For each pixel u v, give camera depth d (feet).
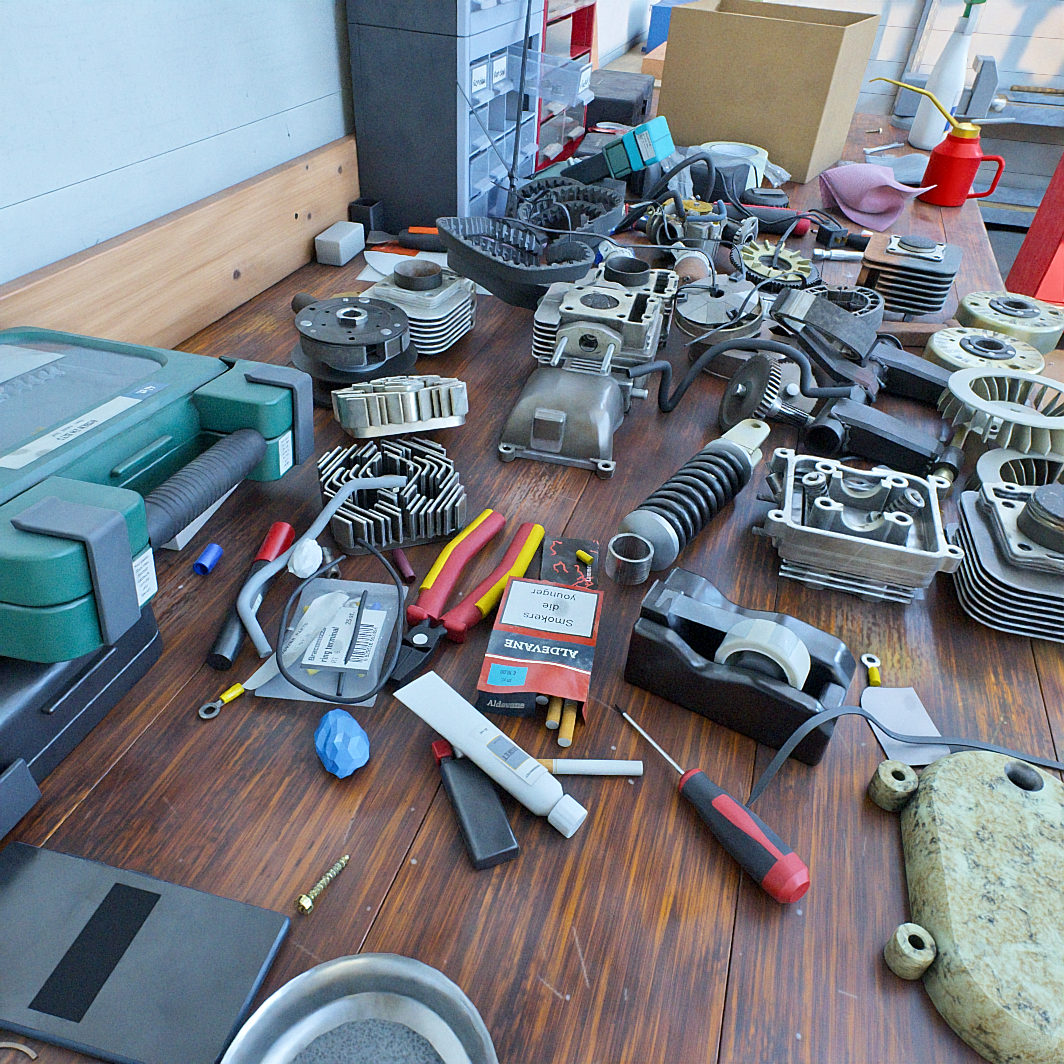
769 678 1.557
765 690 1.543
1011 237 13.689
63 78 2.243
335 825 1.437
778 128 4.716
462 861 1.397
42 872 1.320
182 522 1.616
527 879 1.379
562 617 1.760
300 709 1.628
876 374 2.690
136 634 1.603
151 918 1.271
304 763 1.532
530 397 2.353
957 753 1.537
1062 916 1.300
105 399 1.806
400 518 1.960
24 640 1.345
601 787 1.526
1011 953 1.249
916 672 1.802
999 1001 1.195
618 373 2.521
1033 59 13.450
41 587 1.297
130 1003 1.179
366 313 2.536
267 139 3.111
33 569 1.279
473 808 1.436
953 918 1.284
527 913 1.334
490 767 1.463
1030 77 13.587
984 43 13.515
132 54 2.440
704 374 2.860
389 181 3.631
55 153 2.269
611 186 3.964
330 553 1.959
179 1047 1.140
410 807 1.472
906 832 1.469
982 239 4.152
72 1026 1.155
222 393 1.908
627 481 2.318
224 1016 1.171
